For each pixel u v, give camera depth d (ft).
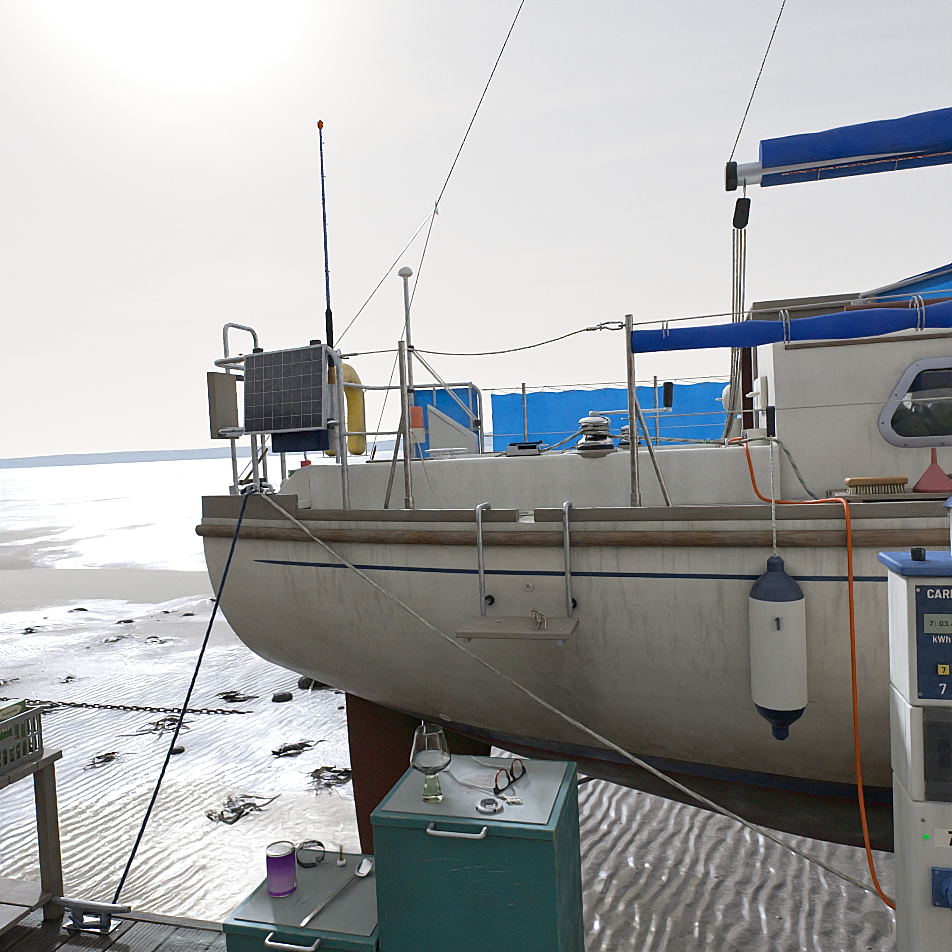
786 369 8.455
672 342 7.603
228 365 10.821
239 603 10.442
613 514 7.806
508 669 8.705
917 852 5.367
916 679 5.308
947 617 5.234
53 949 7.412
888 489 7.272
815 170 10.803
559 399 15.846
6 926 7.346
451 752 12.756
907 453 8.038
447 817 5.594
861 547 6.941
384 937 5.752
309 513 9.449
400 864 5.686
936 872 5.311
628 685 8.170
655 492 8.595
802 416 8.360
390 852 5.702
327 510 9.314
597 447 8.748
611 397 15.742
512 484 9.035
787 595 6.816
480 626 7.630
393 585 8.981
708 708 7.926
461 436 15.747
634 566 7.745
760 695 6.994
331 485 9.835
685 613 7.629
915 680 5.310
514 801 5.768
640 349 7.743
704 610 7.548
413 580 8.835
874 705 7.237
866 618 7.010
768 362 8.941
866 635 7.043
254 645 11.131
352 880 6.583
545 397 15.882
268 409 9.836
